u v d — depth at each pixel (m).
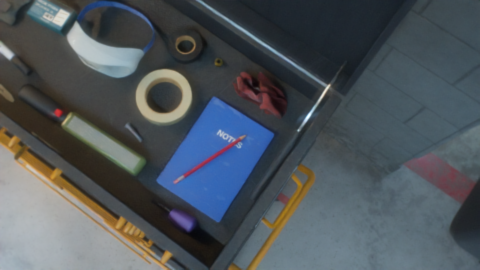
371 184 2.421
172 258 1.570
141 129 1.046
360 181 2.423
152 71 1.078
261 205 0.941
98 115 1.051
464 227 0.672
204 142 1.029
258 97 1.027
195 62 1.084
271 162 1.034
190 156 1.022
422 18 1.304
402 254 2.343
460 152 2.469
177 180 1.001
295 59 0.996
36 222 2.347
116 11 1.110
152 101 1.061
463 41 1.279
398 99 1.740
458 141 2.482
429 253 2.346
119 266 2.306
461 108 1.541
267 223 1.047
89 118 1.049
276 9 0.955
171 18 1.109
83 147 1.034
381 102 1.837
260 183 0.984
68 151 1.032
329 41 0.931
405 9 0.634
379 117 1.952
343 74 0.990
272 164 0.975
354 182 2.421
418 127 1.820
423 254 2.345
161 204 0.997
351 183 2.420
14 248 2.316
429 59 1.434
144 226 0.928
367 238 2.358
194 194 1.003
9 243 2.321
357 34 0.846
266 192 0.947
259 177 1.026
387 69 1.620
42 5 1.075
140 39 1.095
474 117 1.538
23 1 1.101
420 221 2.382
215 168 1.017
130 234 1.154
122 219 1.037
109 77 1.072
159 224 0.999
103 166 1.025
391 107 1.821
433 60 1.426
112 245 2.328
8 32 1.093
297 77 1.016
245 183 1.022
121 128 1.046
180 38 1.080
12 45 1.086
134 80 1.072
